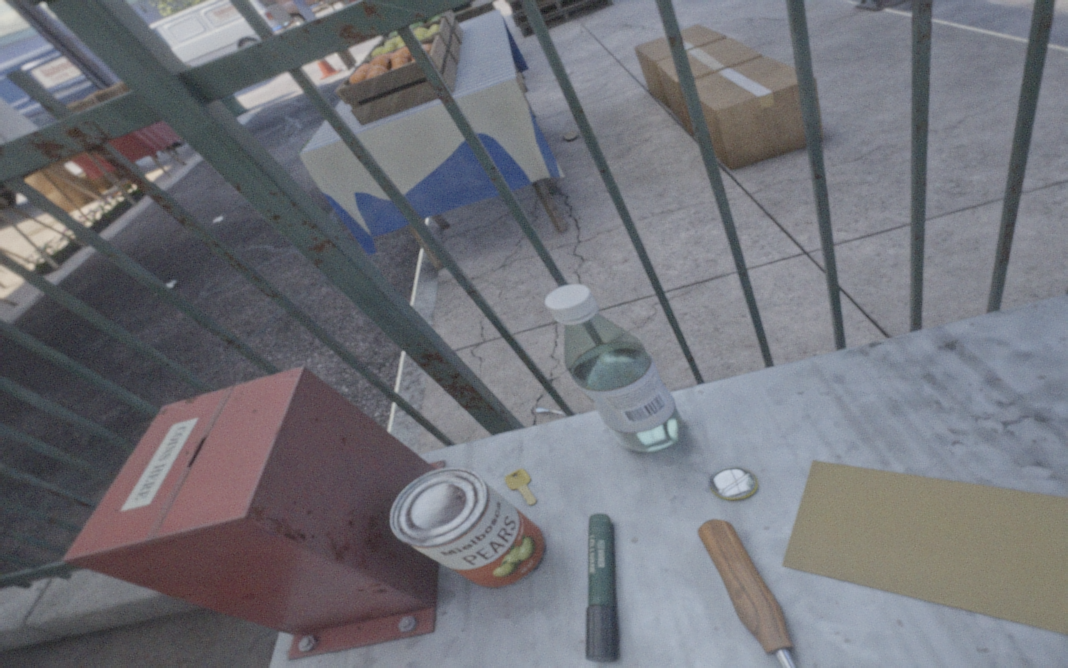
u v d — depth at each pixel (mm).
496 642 451
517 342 984
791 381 558
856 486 454
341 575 422
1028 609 358
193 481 392
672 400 523
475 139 704
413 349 937
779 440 511
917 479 443
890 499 438
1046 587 364
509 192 762
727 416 550
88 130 653
